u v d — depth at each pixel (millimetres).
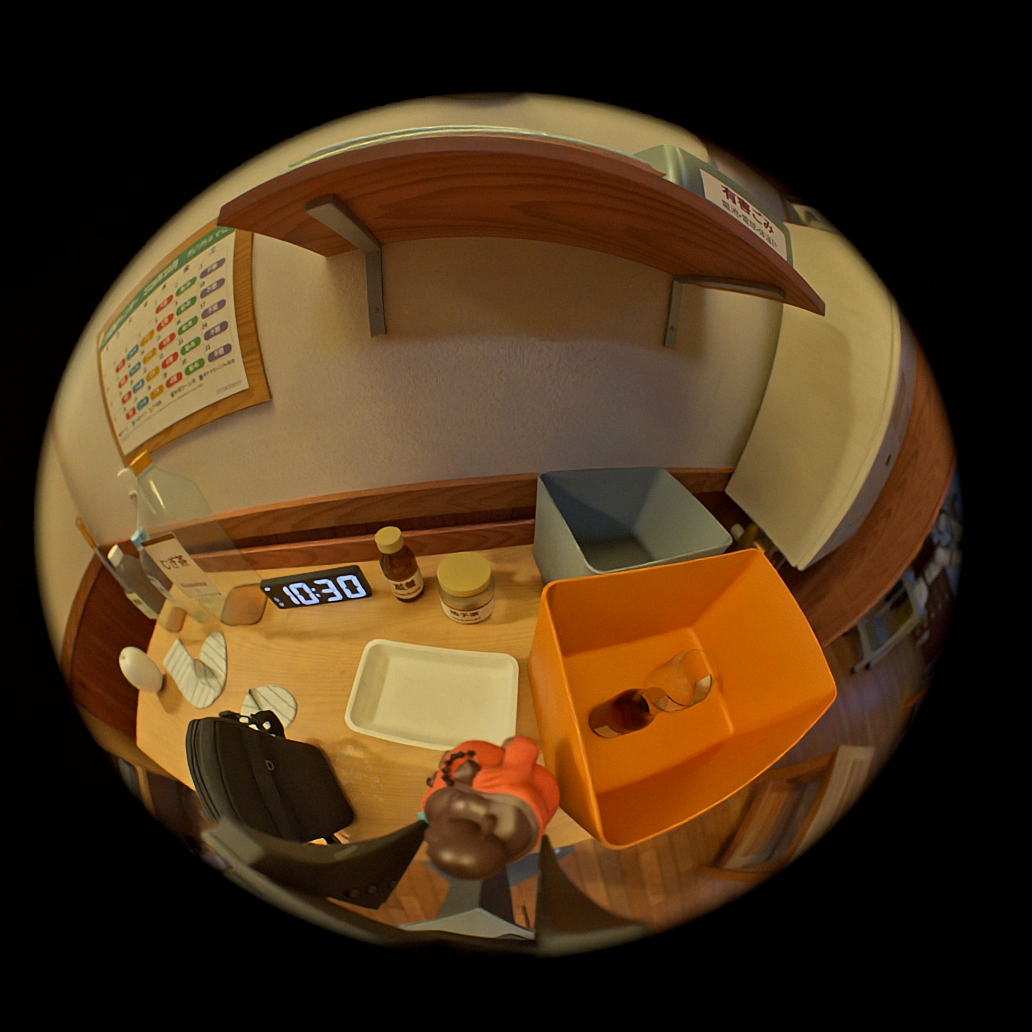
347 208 65
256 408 242
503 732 239
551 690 180
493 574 416
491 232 154
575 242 166
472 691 283
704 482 439
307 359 225
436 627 348
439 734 241
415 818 161
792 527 293
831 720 488
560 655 159
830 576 496
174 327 108
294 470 315
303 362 226
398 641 330
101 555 220
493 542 444
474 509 396
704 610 301
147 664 154
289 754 142
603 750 222
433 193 71
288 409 258
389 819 155
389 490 355
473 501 386
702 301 221
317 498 344
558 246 181
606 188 54
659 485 389
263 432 266
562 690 151
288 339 201
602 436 364
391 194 63
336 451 313
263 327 179
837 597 454
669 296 222
